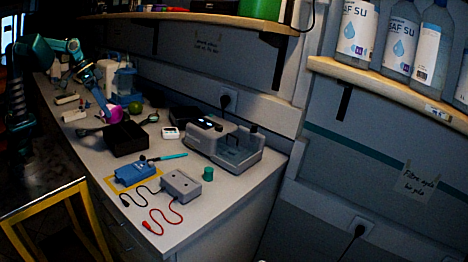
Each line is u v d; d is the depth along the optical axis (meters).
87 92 1.221
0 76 1.210
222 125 0.825
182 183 0.604
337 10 0.642
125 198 0.565
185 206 0.583
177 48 1.139
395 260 0.684
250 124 0.969
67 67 1.929
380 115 0.651
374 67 0.624
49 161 0.685
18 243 0.449
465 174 0.465
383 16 0.552
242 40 0.900
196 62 1.083
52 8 7.388
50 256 0.780
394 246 0.641
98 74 0.602
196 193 0.608
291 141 0.872
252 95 0.864
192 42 1.066
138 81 1.415
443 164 0.525
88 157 0.687
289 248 1.027
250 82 0.932
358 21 0.422
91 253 0.985
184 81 1.069
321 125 0.795
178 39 1.118
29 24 4.762
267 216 1.007
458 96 0.358
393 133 0.634
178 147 0.838
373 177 0.709
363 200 0.749
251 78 0.924
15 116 0.280
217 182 0.693
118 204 0.540
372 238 0.699
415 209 0.614
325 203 0.801
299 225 0.959
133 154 0.753
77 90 1.235
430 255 0.536
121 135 0.742
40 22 5.173
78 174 0.670
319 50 0.700
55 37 8.190
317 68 0.462
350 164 0.757
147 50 1.302
